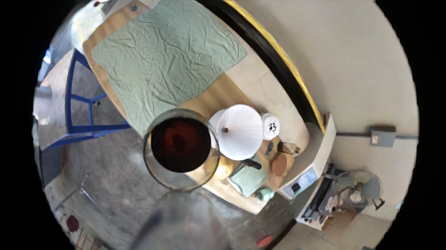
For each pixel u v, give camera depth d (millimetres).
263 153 405
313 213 584
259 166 253
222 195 350
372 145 317
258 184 383
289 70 363
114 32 197
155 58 270
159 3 228
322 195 677
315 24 268
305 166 415
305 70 495
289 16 319
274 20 384
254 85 357
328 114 475
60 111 120
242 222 1468
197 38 300
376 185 163
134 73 250
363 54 178
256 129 277
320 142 427
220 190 348
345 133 511
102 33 172
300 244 1313
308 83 540
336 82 392
